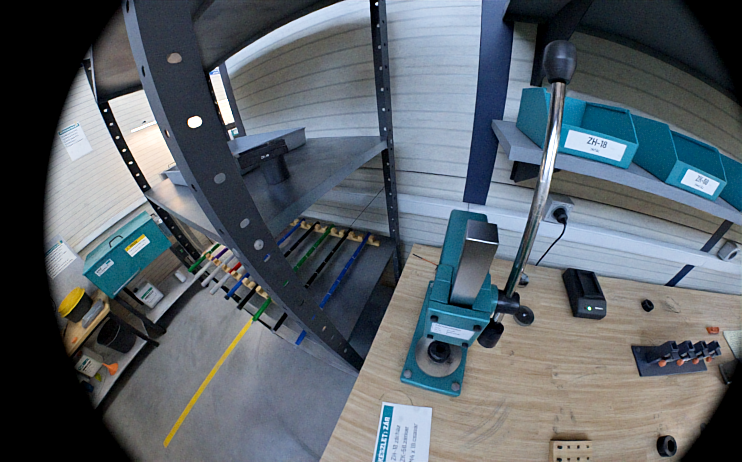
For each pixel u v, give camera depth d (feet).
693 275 1.290
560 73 0.398
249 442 1.999
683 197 0.484
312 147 1.484
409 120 1.714
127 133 2.667
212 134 0.368
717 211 0.388
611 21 0.553
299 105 1.917
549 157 0.510
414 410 0.992
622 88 0.876
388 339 1.415
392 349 1.349
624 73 0.805
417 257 2.119
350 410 0.989
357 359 1.639
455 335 0.692
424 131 1.737
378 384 1.139
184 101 0.271
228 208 0.462
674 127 0.784
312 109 1.909
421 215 2.385
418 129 1.743
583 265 2.001
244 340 3.715
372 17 1.012
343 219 2.911
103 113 0.650
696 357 0.557
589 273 1.537
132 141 2.887
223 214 0.449
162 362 2.672
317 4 0.987
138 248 2.747
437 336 0.753
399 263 2.585
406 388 1.115
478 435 0.829
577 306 1.350
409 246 2.808
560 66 0.386
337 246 2.187
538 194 0.564
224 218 0.454
